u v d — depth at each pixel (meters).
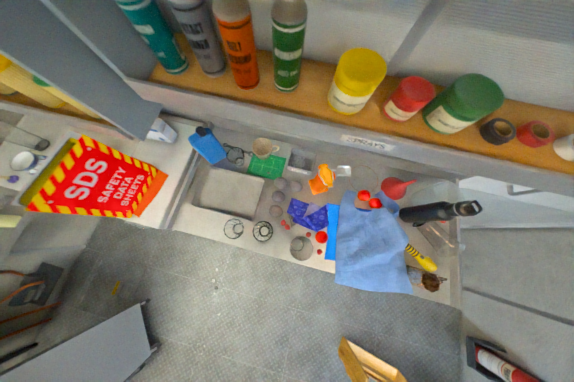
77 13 0.268
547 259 1.032
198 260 1.514
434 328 1.389
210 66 0.378
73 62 0.334
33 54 0.286
